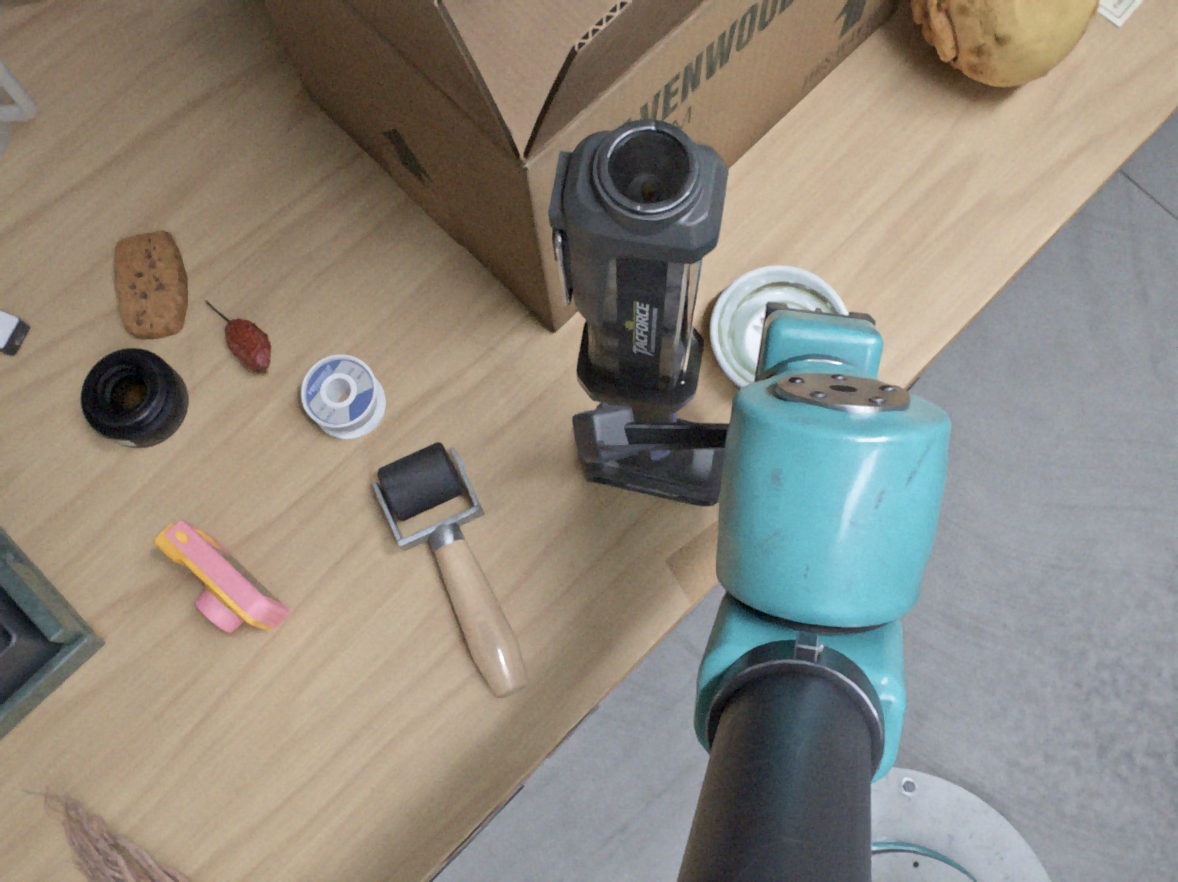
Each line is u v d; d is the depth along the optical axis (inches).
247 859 24.59
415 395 26.97
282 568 26.02
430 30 16.29
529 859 58.62
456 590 24.86
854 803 11.38
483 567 26.06
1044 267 66.22
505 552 26.14
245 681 25.44
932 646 61.23
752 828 10.40
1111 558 62.39
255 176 28.21
